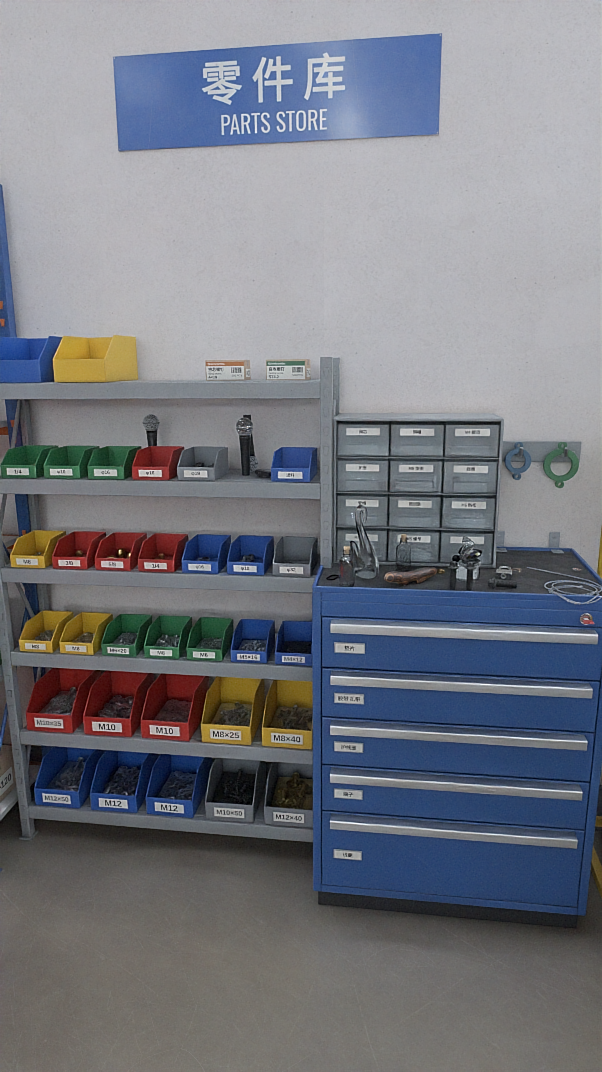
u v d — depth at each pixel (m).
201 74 1.927
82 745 2.156
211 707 2.197
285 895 2.014
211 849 2.209
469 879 1.859
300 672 1.998
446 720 1.762
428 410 2.058
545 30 1.795
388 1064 1.523
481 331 1.987
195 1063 1.529
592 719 1.709
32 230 2.094
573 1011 1.643
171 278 2.071
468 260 1.948
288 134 1.932
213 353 2.105
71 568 2.030
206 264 2.048
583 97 1.818
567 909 1.840
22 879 2.085
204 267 2.050
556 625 1.674
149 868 2.127
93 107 1.989
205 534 2.111
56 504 2.290
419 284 1.980
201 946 1.839
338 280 2.008
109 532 2.287
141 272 2.079
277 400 2.112
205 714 2.128
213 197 2.002
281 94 1.911
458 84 1.851
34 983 1.731
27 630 2.152
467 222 1.926
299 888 2.041
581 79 1.810
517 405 2.020
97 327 2.135
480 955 1.803
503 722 1.742
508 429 2.039
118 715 2.233
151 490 1.932
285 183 1.967
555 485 2.024
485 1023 1.616
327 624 1.746
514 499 2.083
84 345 2.069
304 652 2.053
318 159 1.940
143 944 1.847
